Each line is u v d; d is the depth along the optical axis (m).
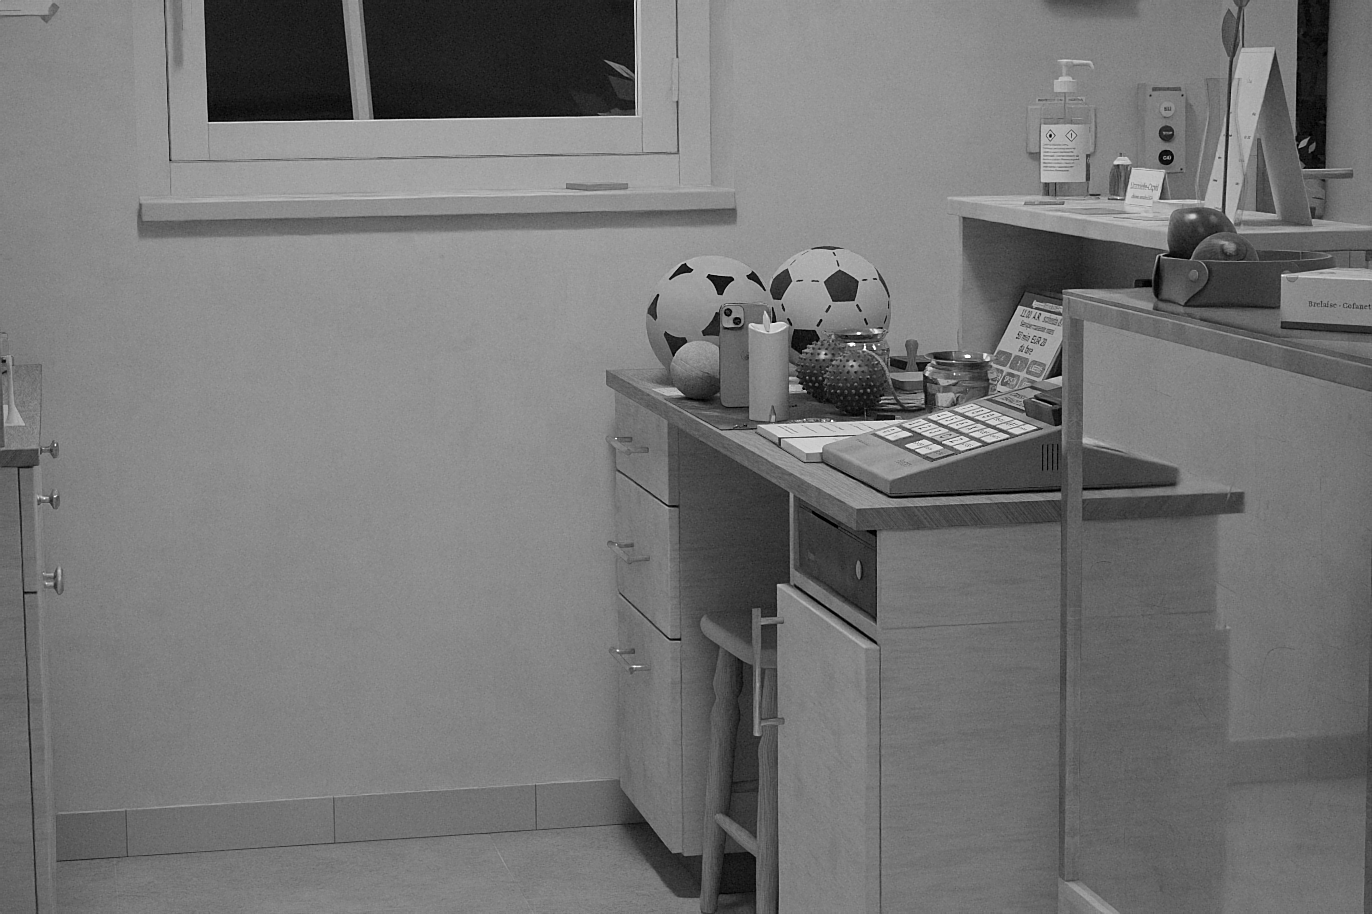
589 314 4.713
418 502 4.694
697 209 4.711
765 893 4.043
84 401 4.562
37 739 3.550
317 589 4.678
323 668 4.697
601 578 4.774
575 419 4.730
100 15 4.492
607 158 4.858
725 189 4.728
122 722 4.640
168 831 4.667
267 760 4.697
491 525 4.724
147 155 4.700
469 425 4.695
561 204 4.662
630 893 4.427
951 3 4.772
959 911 3.319
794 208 4.761
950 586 3.266
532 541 4.742
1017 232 4.147
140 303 4.561
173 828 4.668
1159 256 3.031
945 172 4.807
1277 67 3.351
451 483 4.701
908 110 4.780
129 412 4.579
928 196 4.806
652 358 4.744
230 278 4.585
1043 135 4.063
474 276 4.666
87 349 4.553
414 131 4.781
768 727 4.032
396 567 4.700
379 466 4.673
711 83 4.871
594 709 4.800
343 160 4.767
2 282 4.513
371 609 4.700
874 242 4.797
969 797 3.303
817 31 4.731
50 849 3.671
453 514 4.709
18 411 3.866
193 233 4.564
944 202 4.813
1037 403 3.391
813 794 3.510
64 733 4.623
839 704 3.374
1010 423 3.408
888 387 4.390
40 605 3.631
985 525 3.265
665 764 4.390
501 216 4.662
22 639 3.529
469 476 4.706
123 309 4.557
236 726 4.679
